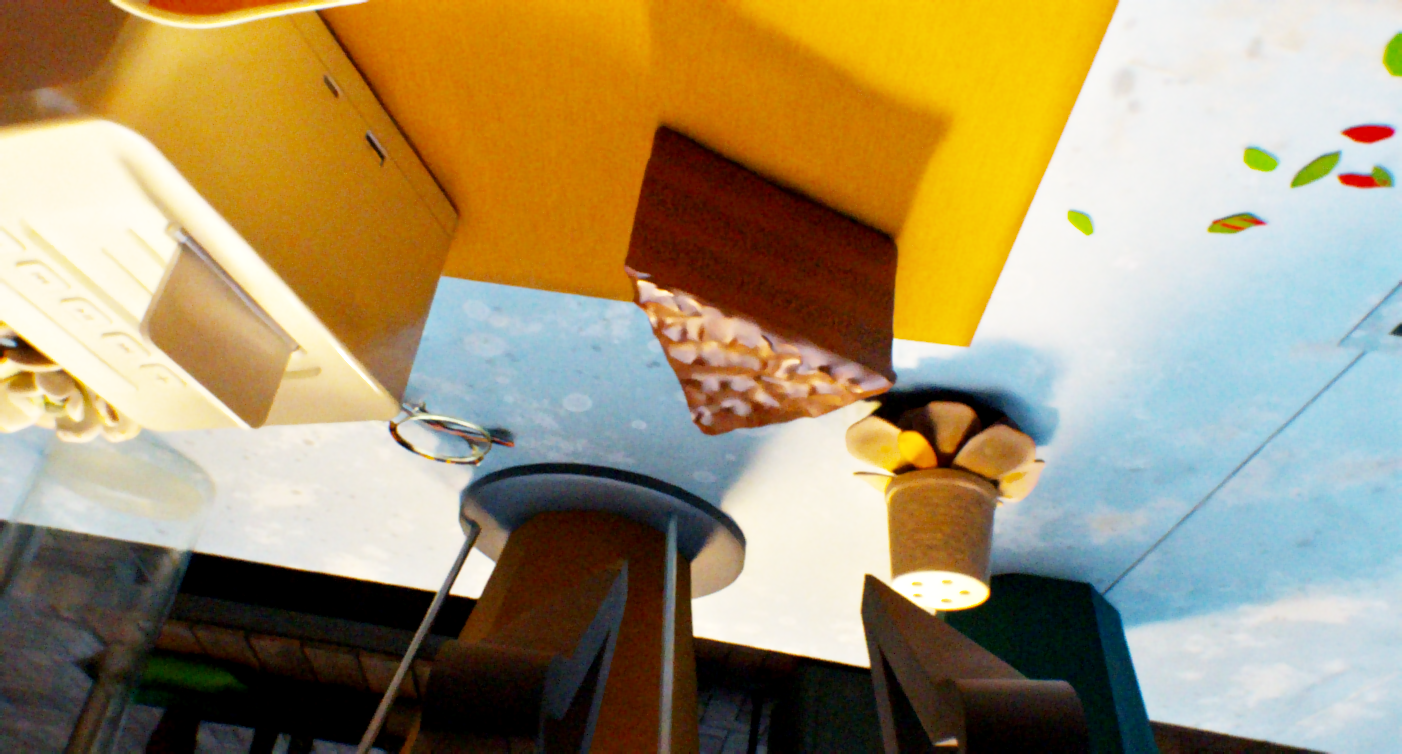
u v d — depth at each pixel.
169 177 0.333
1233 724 0.817
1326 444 0.525
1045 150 0.403
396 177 0.434
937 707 0.210
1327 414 0.506
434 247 0.455
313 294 0.385
